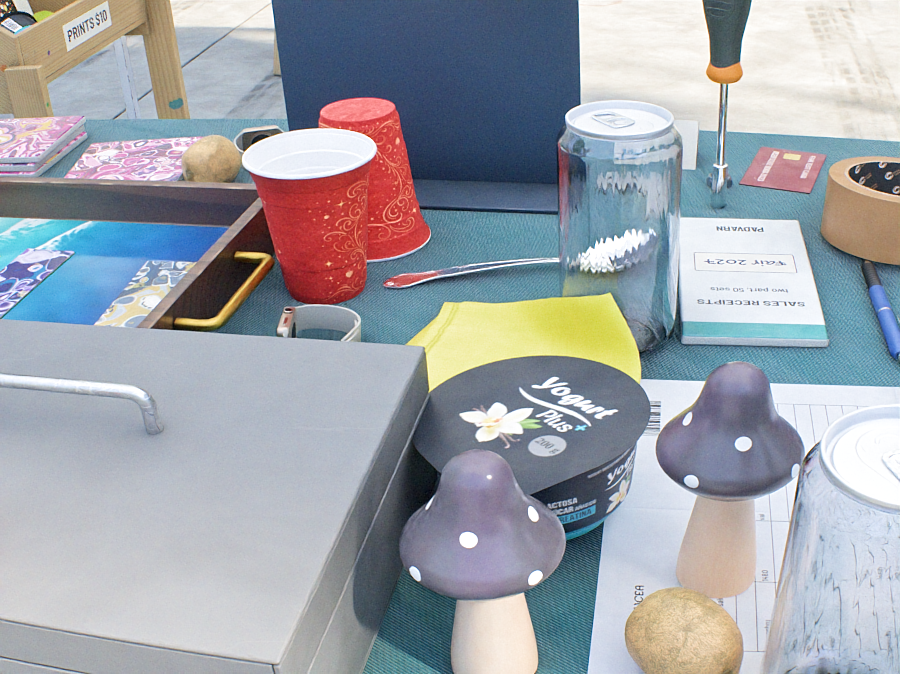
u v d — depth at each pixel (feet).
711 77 2.596
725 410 1.479
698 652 1.408
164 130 3.491
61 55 5.968
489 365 1.902
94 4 6.229
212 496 1.492
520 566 1.356
